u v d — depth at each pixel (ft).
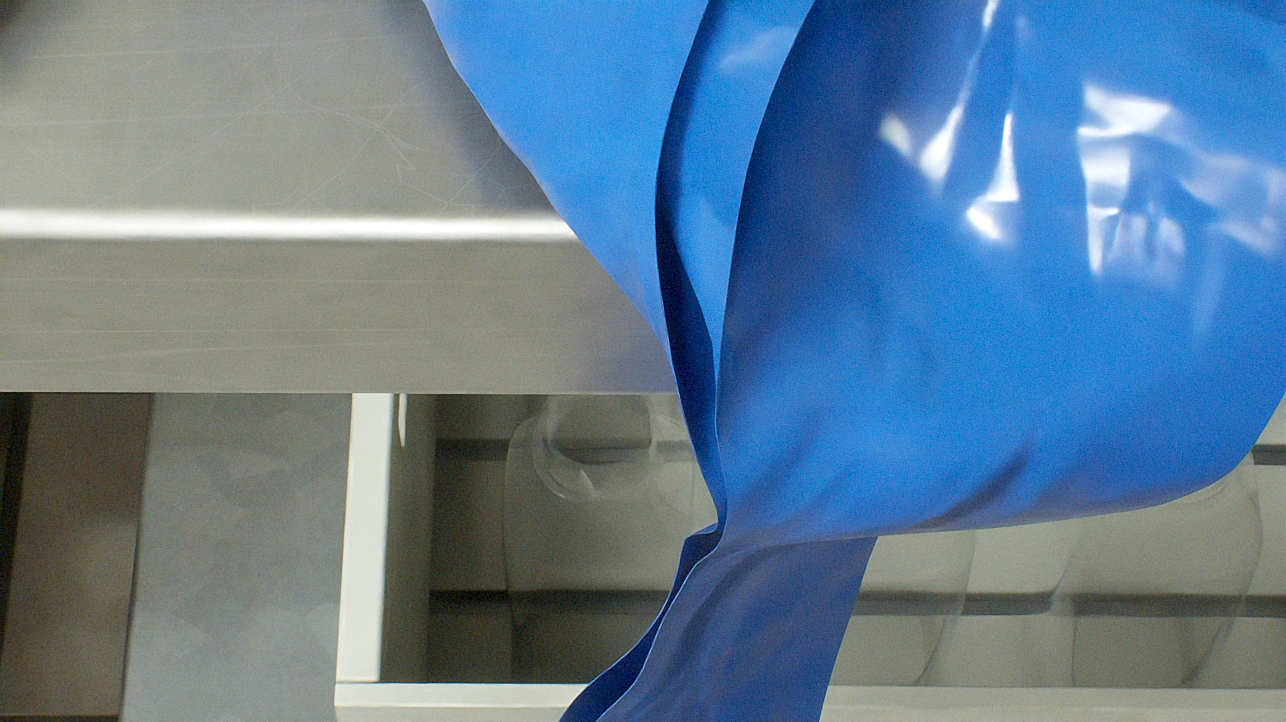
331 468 3.677
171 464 3.679
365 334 1.263
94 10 1.252
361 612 2.894
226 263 1.218
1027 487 1.186
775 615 1.369
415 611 3.333
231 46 1.243
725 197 1.112
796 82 1.220
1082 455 1.187
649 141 1.122
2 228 1.204
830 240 1.186
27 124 1.224
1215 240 1.191
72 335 1.264
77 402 4.548
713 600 1.300
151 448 3.690
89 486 4.479
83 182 1.210
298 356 1.278
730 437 1.132
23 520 4.451
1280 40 1.216
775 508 1.160
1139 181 1.196
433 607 3.587
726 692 1.392
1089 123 1.200
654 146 1.120
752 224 1.183
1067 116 1.202
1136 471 1.205
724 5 1.136
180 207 1.205
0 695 4.314
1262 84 1.201
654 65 1.129
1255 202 1.192
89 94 1.231
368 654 2.873
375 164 1.215
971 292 1.192
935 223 1.200
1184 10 1.218
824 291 1.170
